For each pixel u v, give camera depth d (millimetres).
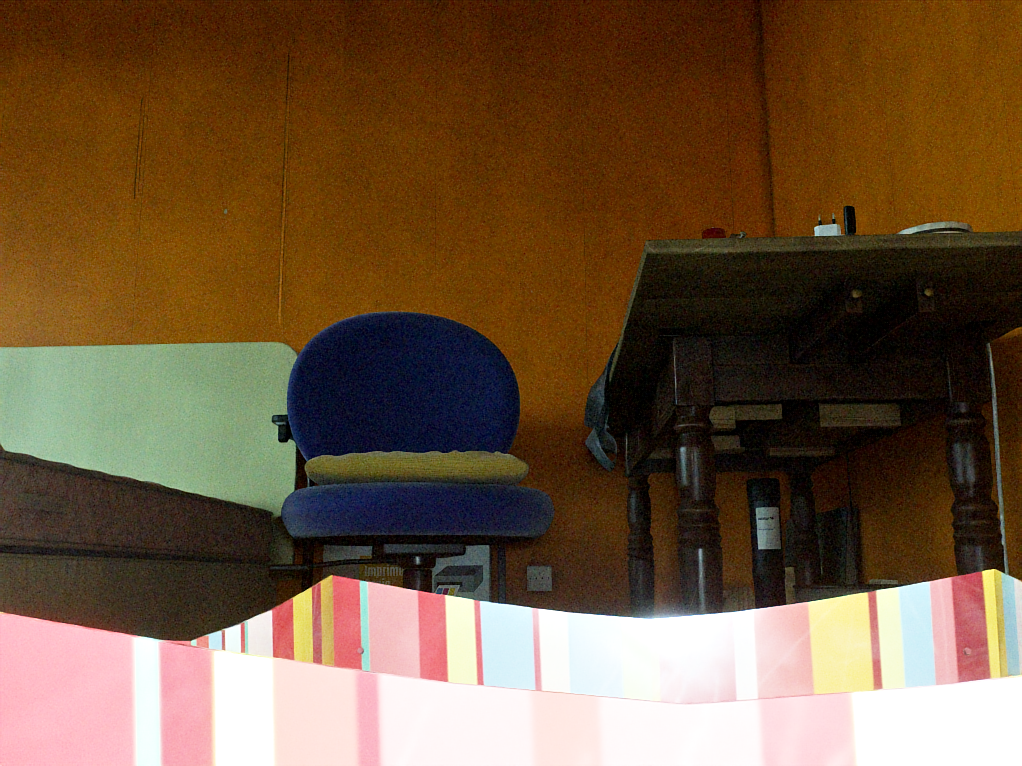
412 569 1736
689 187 3405
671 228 3375
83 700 115
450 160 3441
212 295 3353
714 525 1581
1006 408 1750
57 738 115
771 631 321
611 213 3390
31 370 3225
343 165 3444
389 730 111
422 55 3527
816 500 2909
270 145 3465
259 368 3185
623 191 3406
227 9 3579
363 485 1561
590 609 3114
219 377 3186
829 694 105
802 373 1633
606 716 108
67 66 3542
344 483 1611
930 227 1478
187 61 3538
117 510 1970
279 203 3419
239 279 3363
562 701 109
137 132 3483
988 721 103
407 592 340
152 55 3545
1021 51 1685
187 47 3550
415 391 2057
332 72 3519
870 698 105
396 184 3426
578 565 3143
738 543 3149
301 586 3145
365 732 111
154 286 3363
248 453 3129
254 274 3366
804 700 106
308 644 312
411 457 1568
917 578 2160
